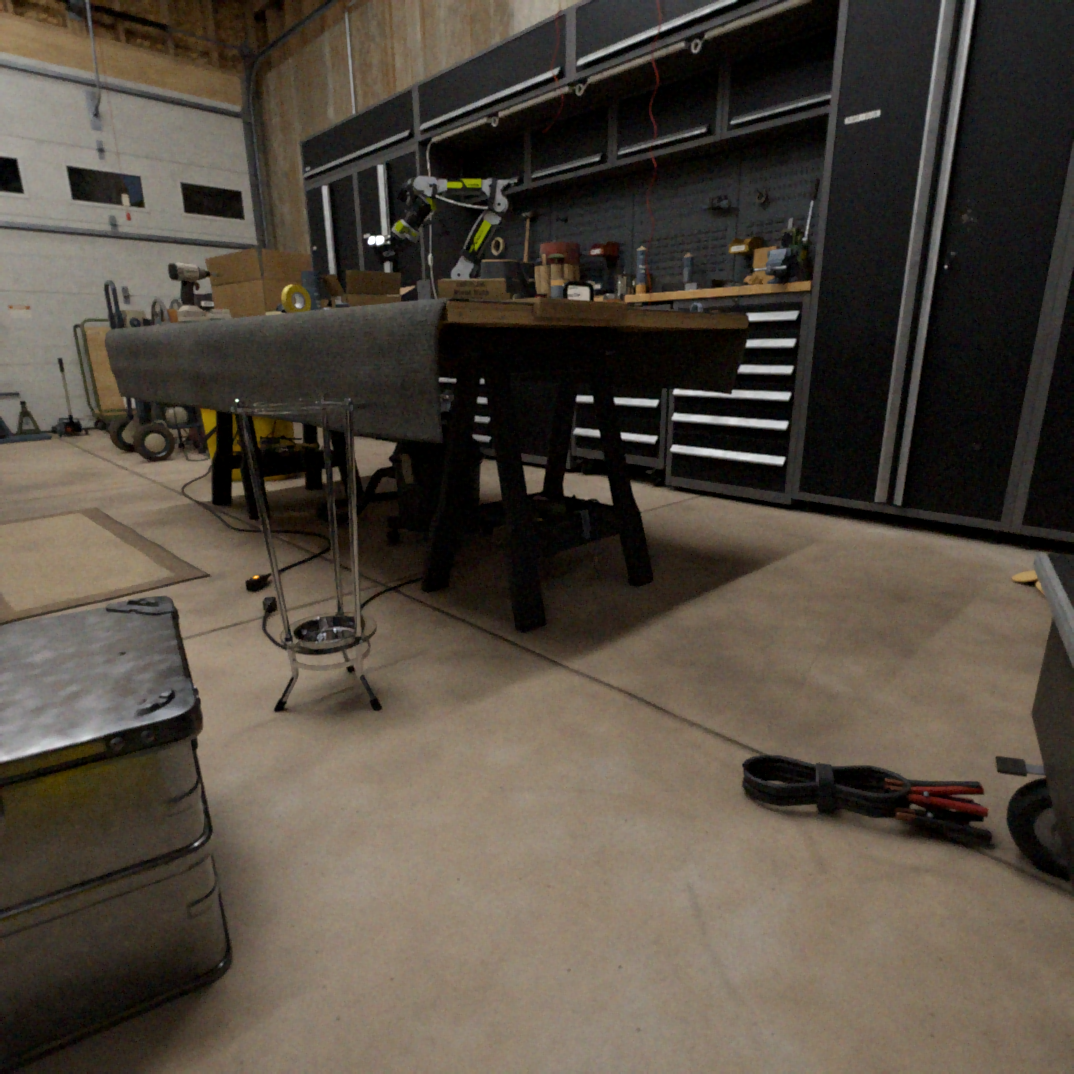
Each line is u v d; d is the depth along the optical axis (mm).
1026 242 2175
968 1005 743
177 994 759
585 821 1038
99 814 675
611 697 1404
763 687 1438
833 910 870
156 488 3595
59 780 649
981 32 2150
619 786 1119
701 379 2230
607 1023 728
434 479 2361
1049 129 2079
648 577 2077
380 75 5336
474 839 1002
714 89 3141
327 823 1039
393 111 4370
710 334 2182
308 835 1014
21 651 836
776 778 1109
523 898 894
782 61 2901
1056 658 841
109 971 717
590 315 1535
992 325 2285
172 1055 699
